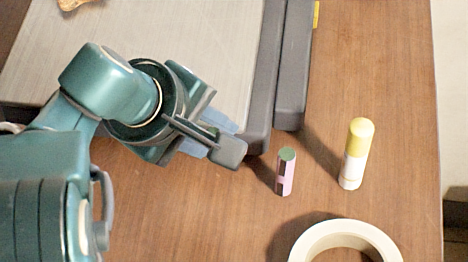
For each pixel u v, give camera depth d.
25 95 0.853
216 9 0.937
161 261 0.781
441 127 1.454
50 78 0.869
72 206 0.368
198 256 0.783
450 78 1.355
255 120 0.837
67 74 0.557
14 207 0.363
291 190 0.834
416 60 0.956
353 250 0.782
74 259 0.359
